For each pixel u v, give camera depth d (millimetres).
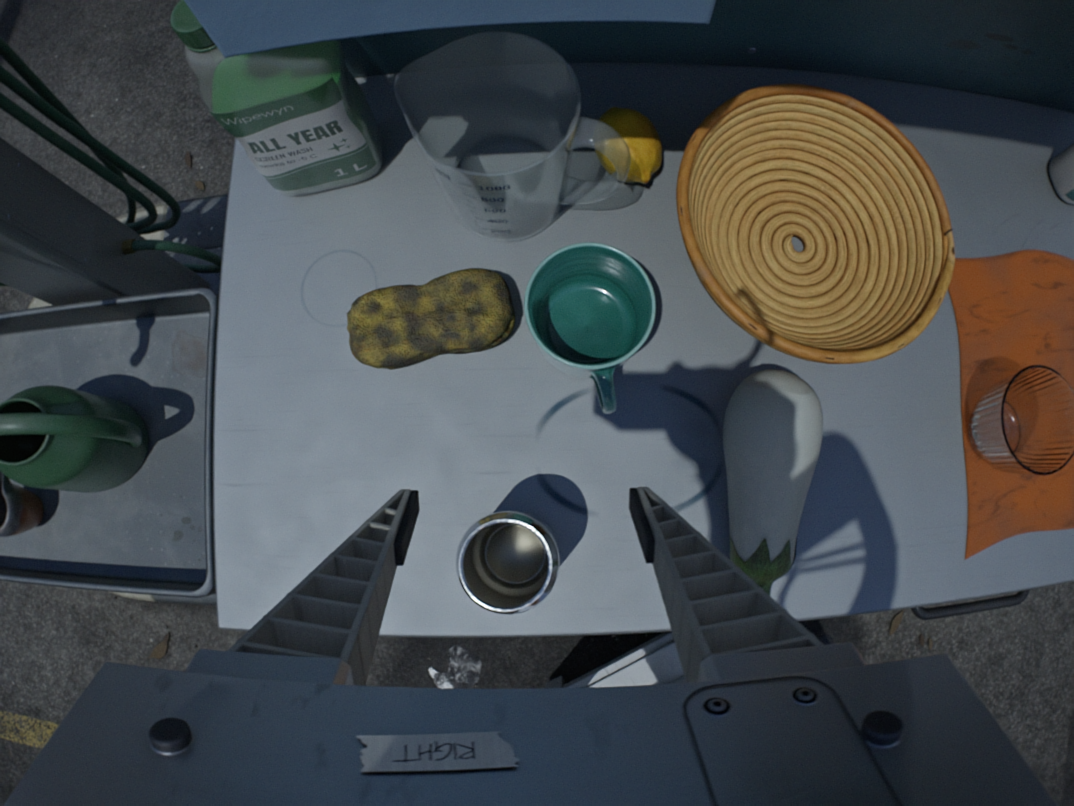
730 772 84
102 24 1720
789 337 551
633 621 573
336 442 599
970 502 567
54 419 844
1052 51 507
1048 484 565
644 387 593
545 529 478
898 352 587
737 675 115
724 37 576
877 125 535
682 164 525
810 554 572
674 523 182
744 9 532
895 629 1437
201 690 99
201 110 1657
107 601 1526
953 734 84
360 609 141
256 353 611
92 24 1723
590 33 580
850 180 583
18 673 1514
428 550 586
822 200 596
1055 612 1420
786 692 98
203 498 1086
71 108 1687
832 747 86
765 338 505
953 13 490
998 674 1413
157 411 1106
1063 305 583
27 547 1091
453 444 595
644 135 566
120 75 1689
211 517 995
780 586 570
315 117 497
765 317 575
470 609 579
